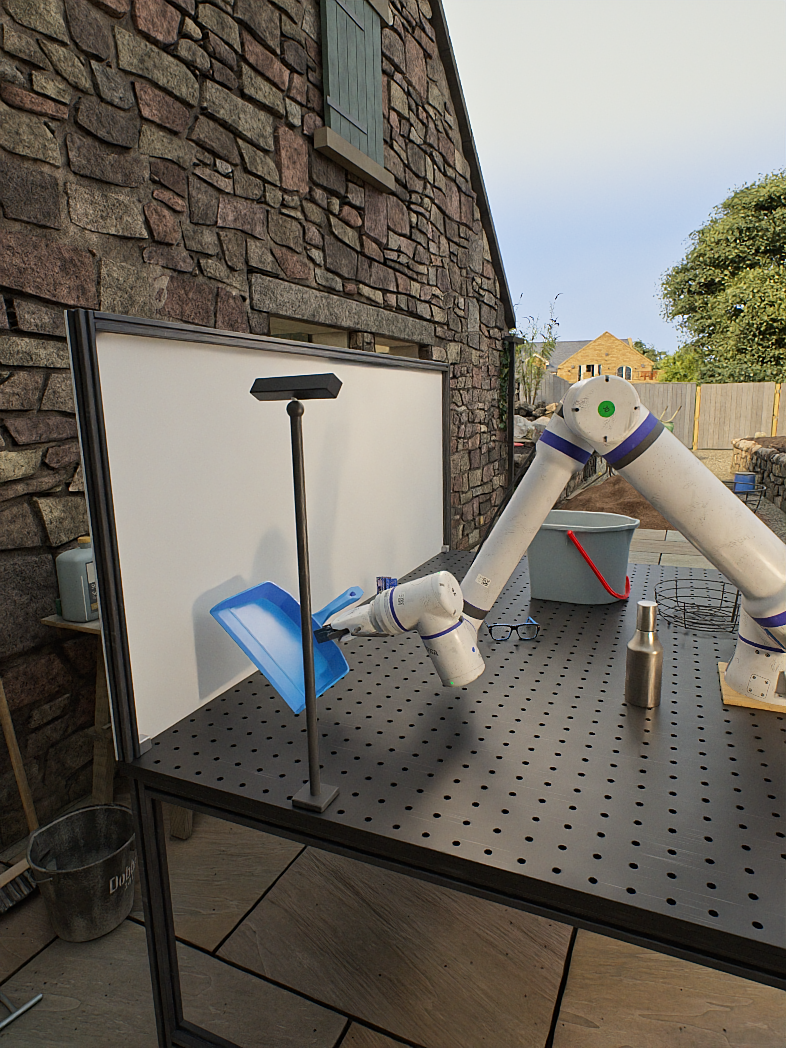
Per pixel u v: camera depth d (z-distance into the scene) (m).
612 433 1.127
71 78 2.285
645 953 1.741
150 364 1.235
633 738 1.246
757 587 1.164
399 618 1.306
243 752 1.231
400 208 4.810
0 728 2.186
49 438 2.294
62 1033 1.557
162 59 2.667
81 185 2.368
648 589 2.219
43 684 2.319
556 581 2.097
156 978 1.306
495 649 1.714
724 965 0.809
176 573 1.331
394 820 1.018
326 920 1.880
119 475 1.180
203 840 2.245
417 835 0.981
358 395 2.042
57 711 2.384
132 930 1.862
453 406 6.096
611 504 8.074
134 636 1.235
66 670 2.418
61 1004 1.635
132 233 2.566
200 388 1.367
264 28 3.245
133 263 2.606
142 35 2.592
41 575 2.303
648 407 18.827
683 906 0.831
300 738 1.278
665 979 1.661
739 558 1.152
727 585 2.242
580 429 1.135
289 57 3.439
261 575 1.609
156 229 2.677
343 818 1.026
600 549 2.022
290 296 3.584
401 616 1.303
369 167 4.125
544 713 1.360
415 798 1.073
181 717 1.368
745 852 0.926
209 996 1.646
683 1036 1.511
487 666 1.604
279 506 1.666
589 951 1.751
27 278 2.178
